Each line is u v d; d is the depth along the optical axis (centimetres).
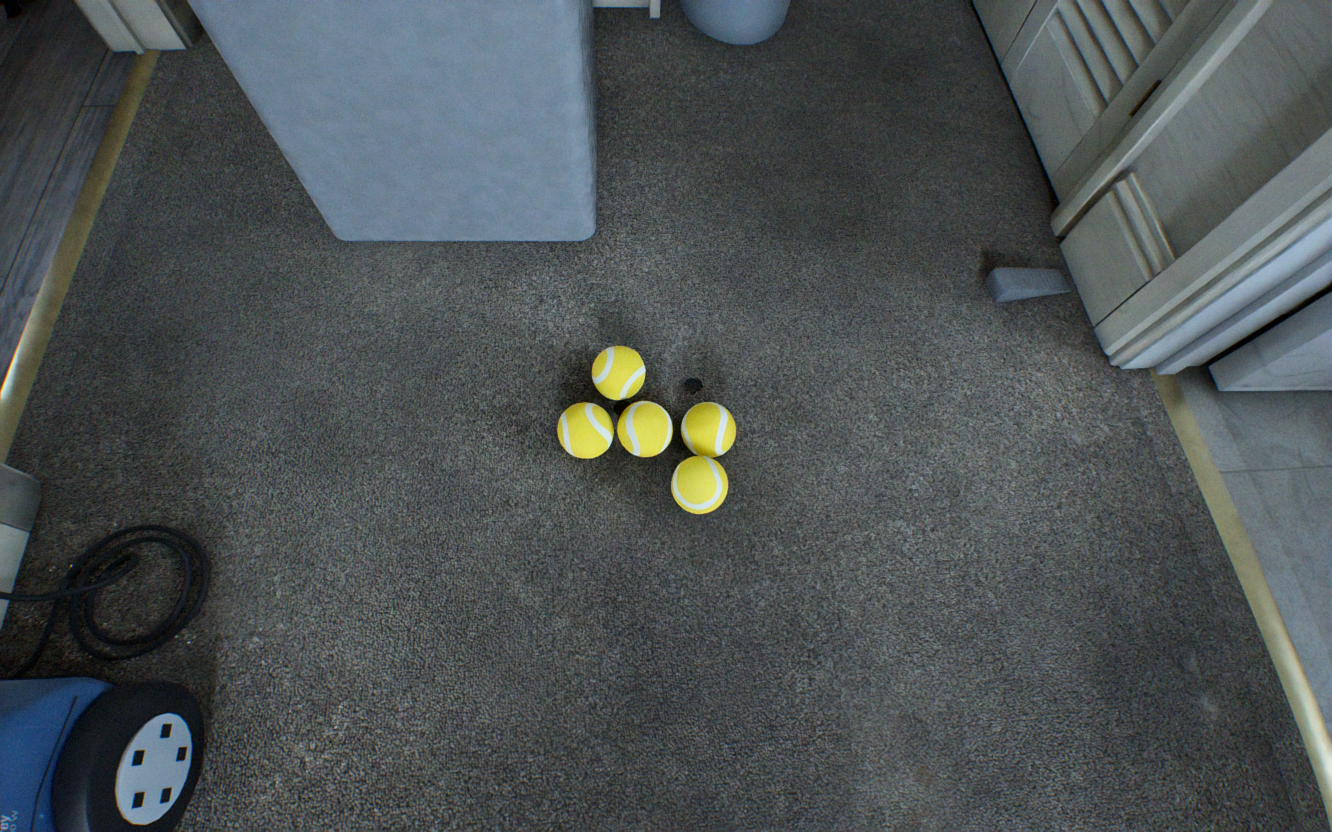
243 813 60.2
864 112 105.0
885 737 66.2
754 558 73.2
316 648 66.5
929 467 79.2
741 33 108.2
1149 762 66.7
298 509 72.4
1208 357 85.6
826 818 62.9
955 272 92.2
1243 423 84.5
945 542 75.3
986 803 64.2
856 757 65.3
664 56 107.8
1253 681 70.7
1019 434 81.8
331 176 75.9
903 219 95.8
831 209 95.7
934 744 66.2
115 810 50.3
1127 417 83.9
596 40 108.5
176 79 99.3
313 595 68.7
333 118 68.5
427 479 74.8
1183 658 71.3
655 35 110.0
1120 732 67.7
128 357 79.0
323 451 75.5
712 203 94.8
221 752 62.1
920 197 97.8
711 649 68.8
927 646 70.3
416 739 63.6
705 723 65.8
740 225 93.4
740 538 74.1
